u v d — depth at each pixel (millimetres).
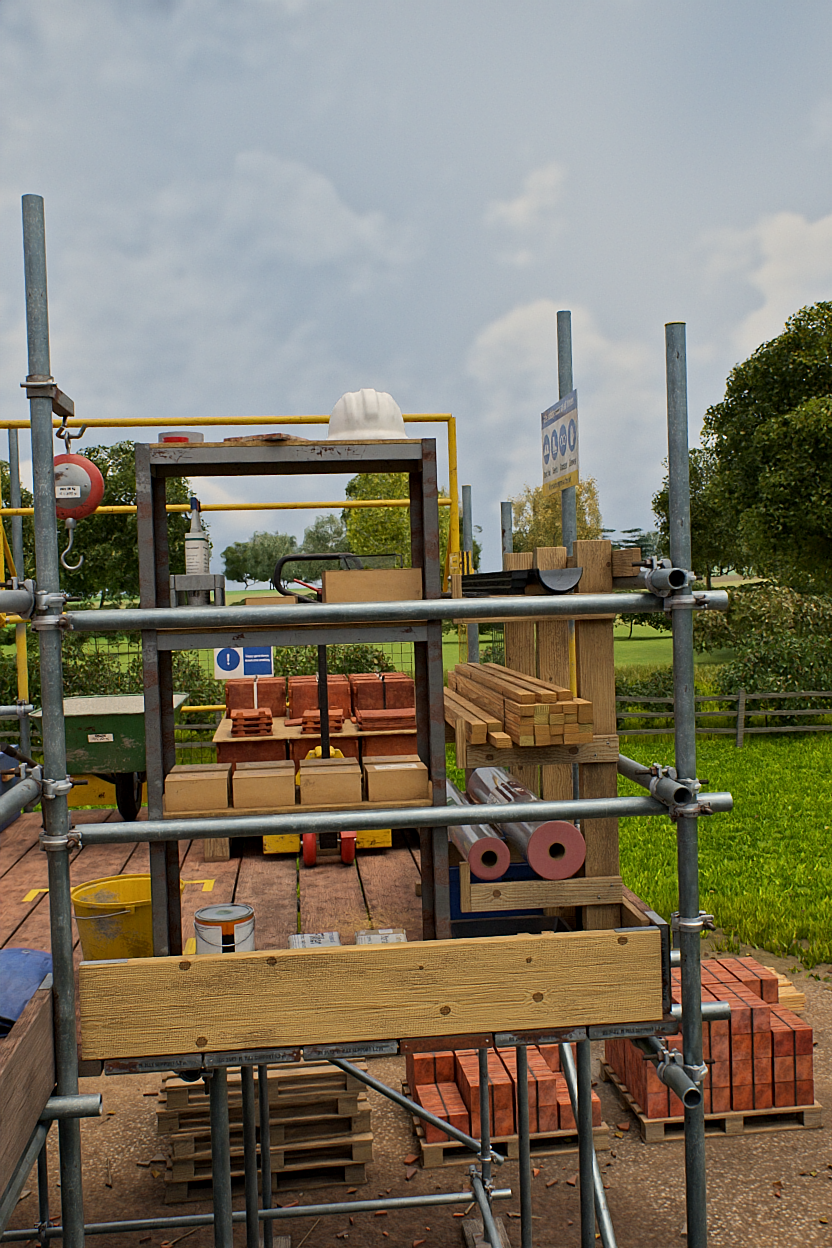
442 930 2745
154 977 2634
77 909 3061
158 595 2969
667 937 2801
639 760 22273
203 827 2644
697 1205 2729
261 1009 2660
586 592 2971
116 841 2631
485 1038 2716
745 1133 7202
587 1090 3810
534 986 2725
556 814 2728
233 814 2691
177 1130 6573
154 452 2651
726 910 11791
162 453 2653
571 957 2733
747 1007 7235
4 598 2301
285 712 5330
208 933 2783
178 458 2657
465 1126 6965
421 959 2696
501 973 2716
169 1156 6893
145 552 2651
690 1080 2641
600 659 2980
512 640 3950
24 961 3157
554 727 2833
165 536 2967
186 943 3486
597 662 2979
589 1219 3822
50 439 2544
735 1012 7214
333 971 2675
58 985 2564
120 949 3024
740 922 11502
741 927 11354
